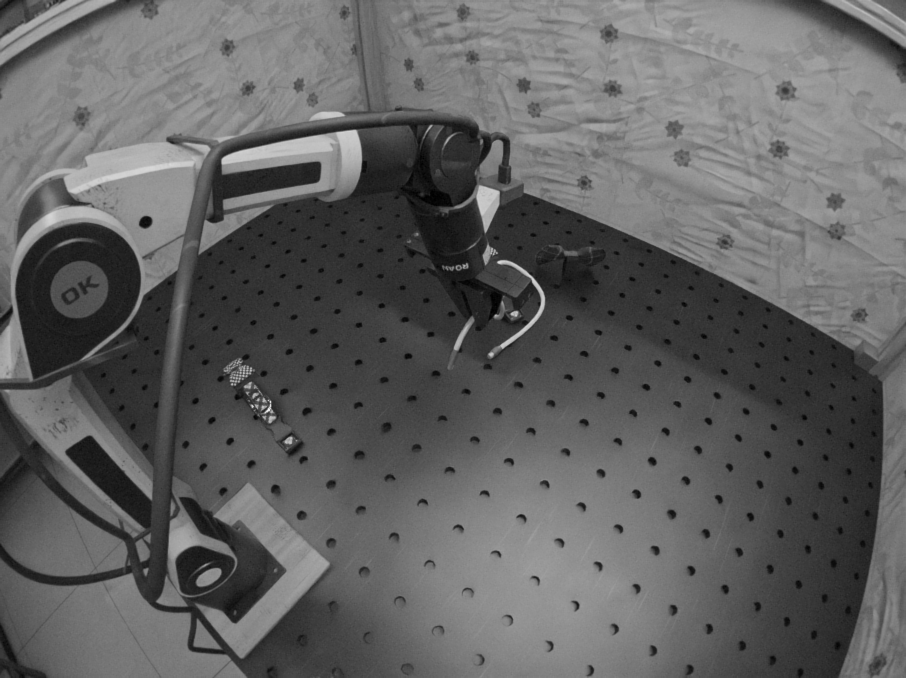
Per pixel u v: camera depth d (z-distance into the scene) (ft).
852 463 1.521
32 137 1.341
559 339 2.078
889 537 1.147
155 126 1.935
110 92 1.602
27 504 3.778
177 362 0.415
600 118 2.248
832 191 1.607
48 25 1.027
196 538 0.897
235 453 1.687
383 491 1.594
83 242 0.415
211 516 1.130
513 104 2.536
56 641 2.714
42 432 0.510
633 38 1.807
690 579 1.310
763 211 1.953
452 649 1.211
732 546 1.370
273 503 1.549
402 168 0.878
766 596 1.215
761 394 1.822
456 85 2.685
